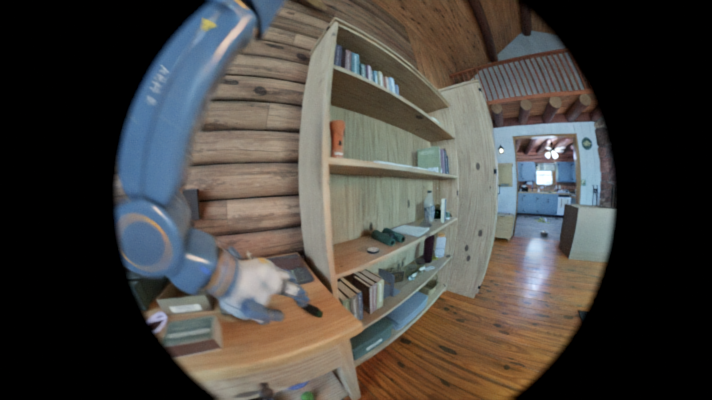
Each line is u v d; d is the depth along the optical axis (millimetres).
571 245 728
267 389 85
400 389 344
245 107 443
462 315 833
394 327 778
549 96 835
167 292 108
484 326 628
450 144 1150
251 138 486
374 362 558
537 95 1010
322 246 438
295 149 616
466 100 971
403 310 866
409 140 1083
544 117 1243
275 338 169
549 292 541
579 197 896
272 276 147
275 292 142
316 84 445
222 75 66
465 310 878
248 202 508
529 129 1674
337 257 563
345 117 722
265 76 478
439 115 1183
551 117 1068
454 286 1172
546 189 3001
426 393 286
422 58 1467
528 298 648
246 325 175
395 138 976
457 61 1964
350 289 587
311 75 506
